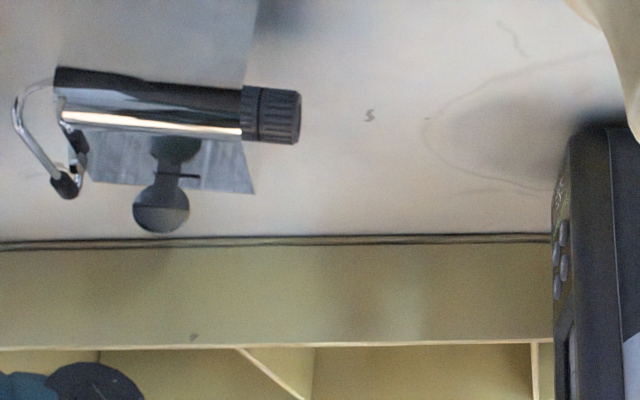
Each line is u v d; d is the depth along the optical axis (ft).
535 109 0.739
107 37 0.466
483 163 0.826
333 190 0.859
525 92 0.712
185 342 0.891
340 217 0.921
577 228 0.695
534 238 0.989
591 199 0.701
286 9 0.586
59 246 0.918
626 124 0.772
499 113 0.741
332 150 0.782
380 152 0.792
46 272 0.903
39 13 0.558
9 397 0.290
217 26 0.493
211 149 0.503
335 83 0.679
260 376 1.284
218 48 0.488
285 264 0.941
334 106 0.711
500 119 0.751
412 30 0.622
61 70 0.449
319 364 1.303
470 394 1.312
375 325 0.924
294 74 0.662
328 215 0.914
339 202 0.886
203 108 0.477
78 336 0.878
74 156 0.495
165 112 0.471
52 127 0.700
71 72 0.450
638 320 0.654
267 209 0.889
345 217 0.922
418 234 0.978
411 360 1.323
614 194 0.704
